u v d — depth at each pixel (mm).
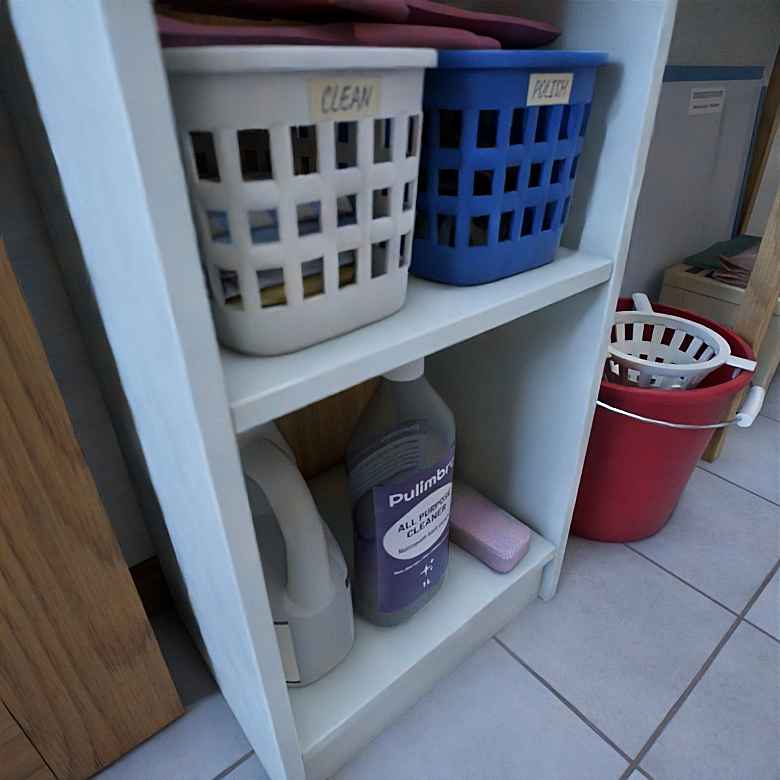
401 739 538
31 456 357
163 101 192
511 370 588
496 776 508
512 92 331
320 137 259
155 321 247
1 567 372
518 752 526
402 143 295
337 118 261
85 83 209
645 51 378
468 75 318
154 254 212
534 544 628
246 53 217
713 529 775
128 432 453
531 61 322
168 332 235
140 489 527
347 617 487
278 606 434
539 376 560
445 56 312
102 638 450
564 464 573
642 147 409
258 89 231
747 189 1286
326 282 301
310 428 703
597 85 413
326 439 729
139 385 336
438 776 509
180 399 260
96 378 521
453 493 706
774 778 500
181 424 277
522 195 379
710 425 599
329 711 466
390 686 490
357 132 274
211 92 227
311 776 486
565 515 598
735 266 991
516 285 400
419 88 293
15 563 377
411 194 327
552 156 379
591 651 617
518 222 389
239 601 318
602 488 697
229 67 217
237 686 460
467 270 390
